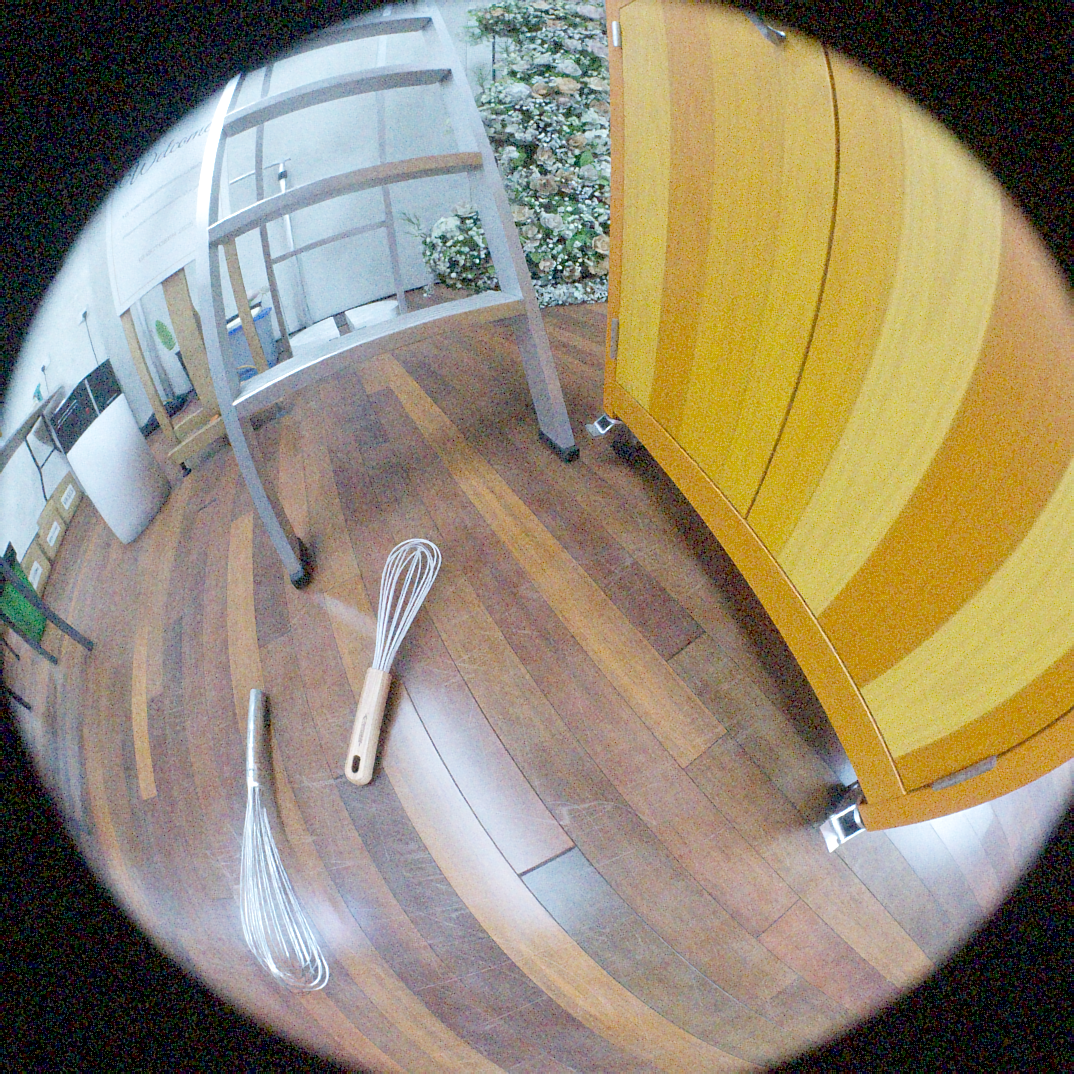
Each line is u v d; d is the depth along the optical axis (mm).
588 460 591
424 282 1786
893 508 151
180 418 1007
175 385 1158
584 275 1234
